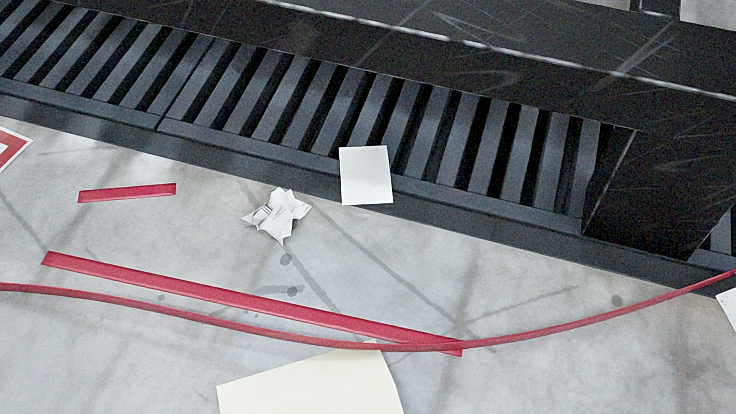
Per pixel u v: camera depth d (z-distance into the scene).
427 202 0.516
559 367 0.439
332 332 0.452
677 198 0.436
